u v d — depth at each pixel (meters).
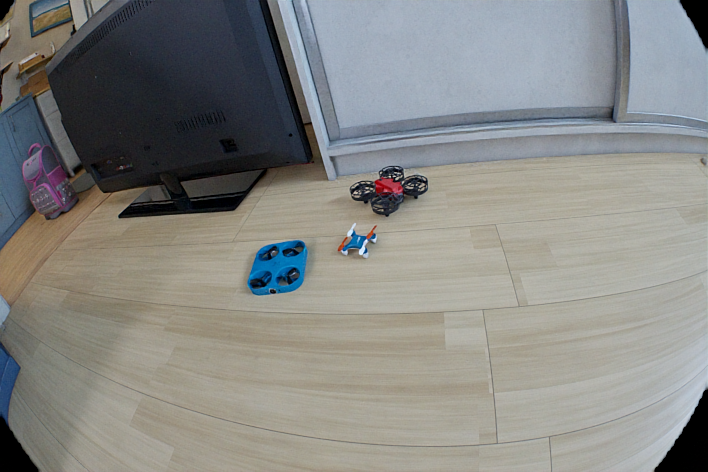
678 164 0.526
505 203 0.587
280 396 0.374
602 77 0.553
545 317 0.372
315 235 0.644
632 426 0.205
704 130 0.462
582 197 0.541
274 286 0.523
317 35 0.636
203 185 0.980
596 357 0.300
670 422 0.162
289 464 0.296
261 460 0.304
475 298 0.432
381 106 0.719
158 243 0.770
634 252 0.398
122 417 0.362
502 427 0.279
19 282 0.812
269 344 0.447
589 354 0.307
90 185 1.545
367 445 0.302
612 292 0.361
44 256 0.924
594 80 0.564
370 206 0.684
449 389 0.335
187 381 0.412
